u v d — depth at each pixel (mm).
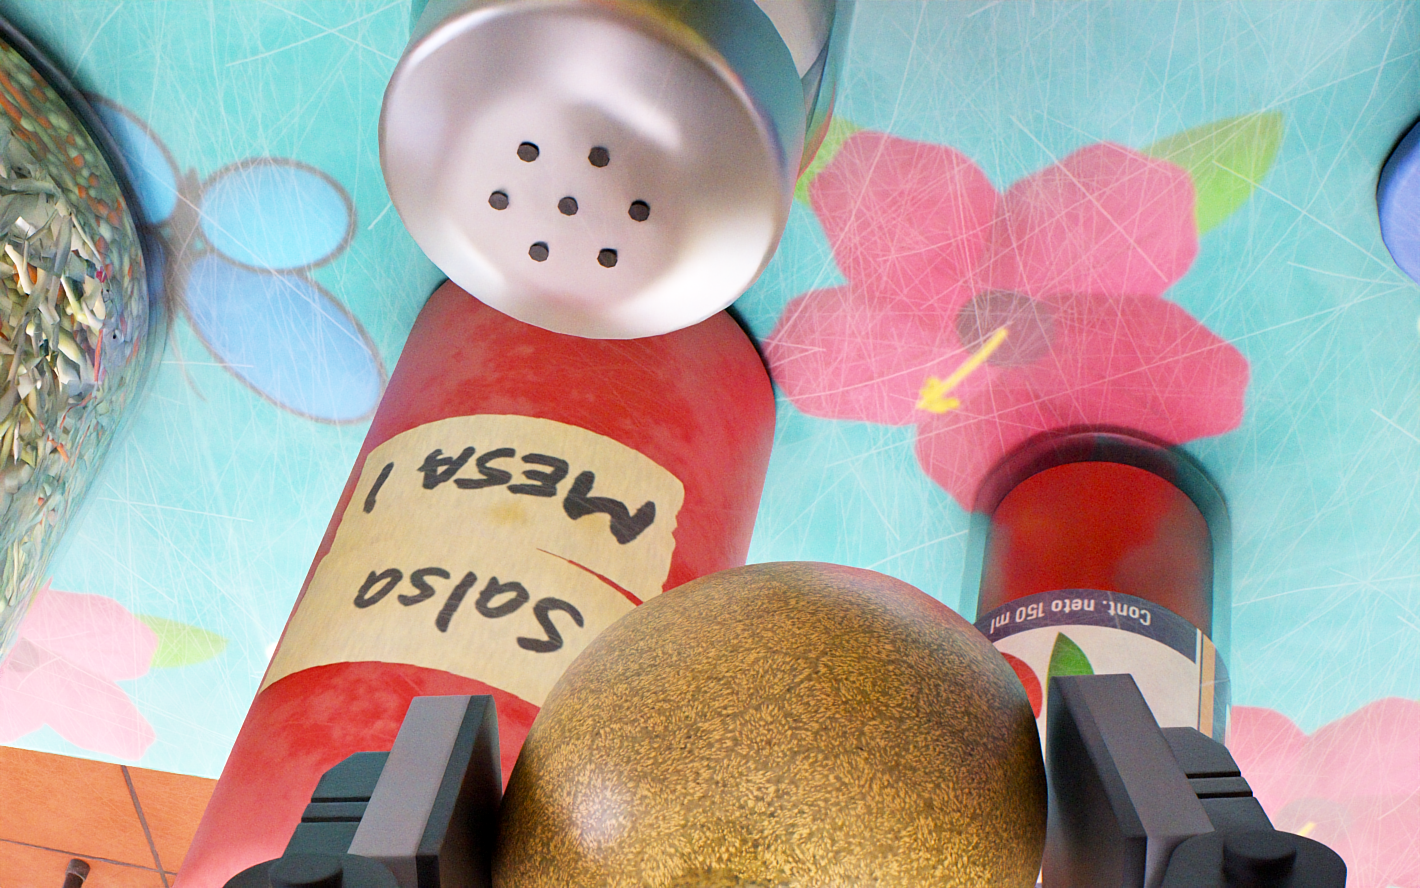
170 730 448
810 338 304
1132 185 261
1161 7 239
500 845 162
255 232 330
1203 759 148
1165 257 267
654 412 283
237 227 330
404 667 254
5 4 311
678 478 280
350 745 248
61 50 314
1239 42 237
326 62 298
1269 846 118
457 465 276
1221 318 270
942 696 147
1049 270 277
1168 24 240
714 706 150
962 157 269
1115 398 289
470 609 258
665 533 273
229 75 307
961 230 278
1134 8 241
